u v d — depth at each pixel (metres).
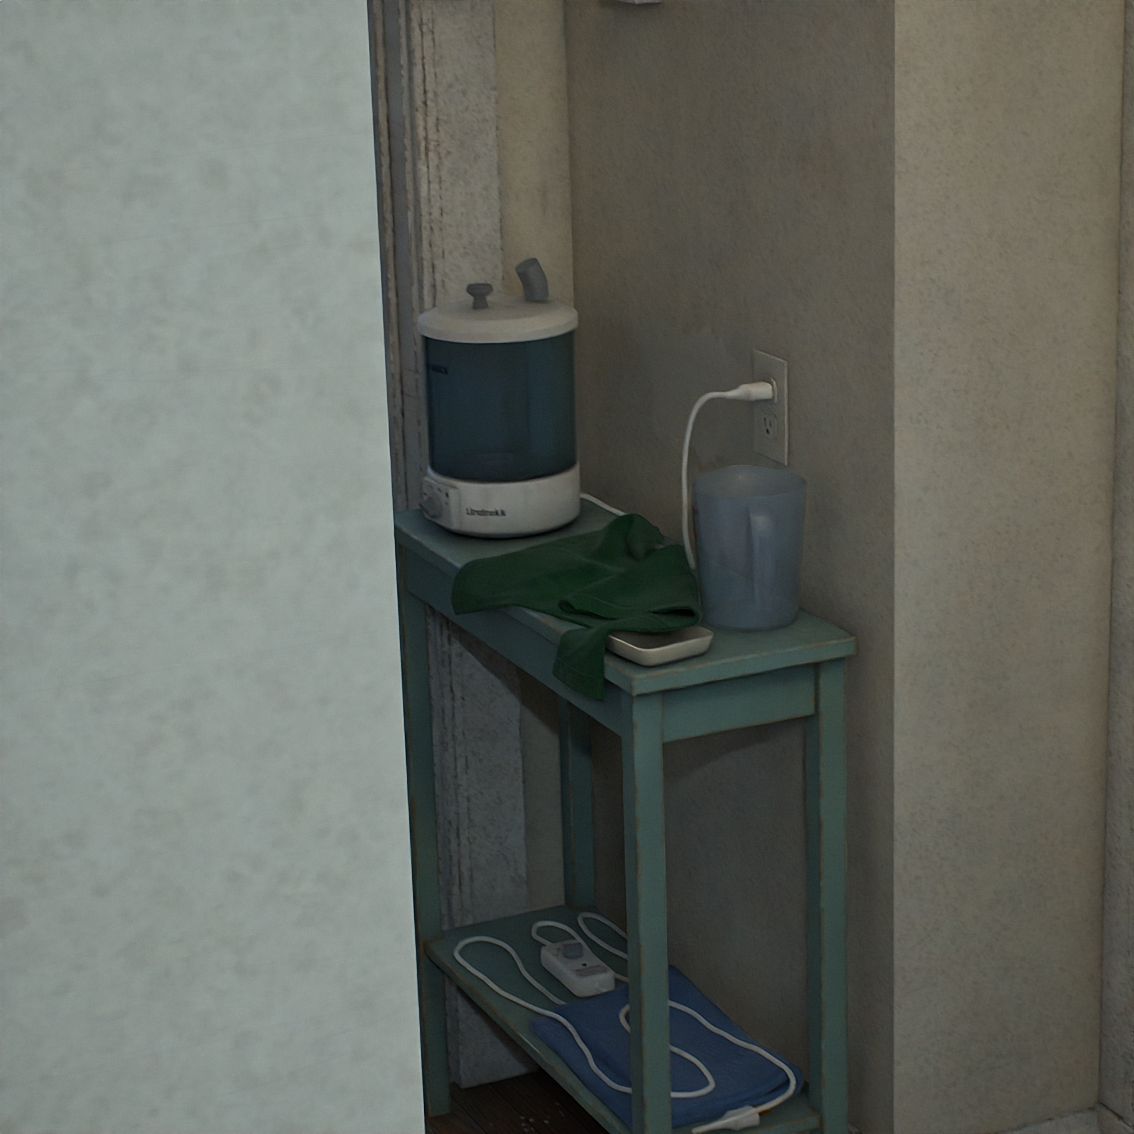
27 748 0.481
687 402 3.220
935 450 2.835
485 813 3.567
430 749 3.447
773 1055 3.104
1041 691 2.966
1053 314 2.854
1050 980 3.069
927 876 2.964
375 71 3.339
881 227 2.774
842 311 2.868
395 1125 0.530
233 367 0.479
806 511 3.001
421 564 3.319
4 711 0.478
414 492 3.465
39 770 0.483
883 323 2.798
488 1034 3.645
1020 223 2.811
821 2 2.814
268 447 0.486
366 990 0.520
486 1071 3.657
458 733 3.519
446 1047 3.562
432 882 3.494
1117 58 2.810
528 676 3.567
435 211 3.333
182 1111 0.511
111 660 0.483
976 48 2.740
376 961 0.520
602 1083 3.108
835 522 2.947
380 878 0.516
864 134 2.777
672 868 3.448
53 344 0.465
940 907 2.981
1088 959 3.084
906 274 2.770
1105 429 2.917
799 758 3.100
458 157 3.332
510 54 3.349
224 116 0.468
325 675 0.501
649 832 2.859
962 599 2.894
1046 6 2.761
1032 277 2.832
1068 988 3.082
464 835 3.559
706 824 3.341
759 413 3.055
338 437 0.491
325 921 0.513
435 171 3.321
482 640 3.178
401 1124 0.531
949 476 2.850
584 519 3.336
